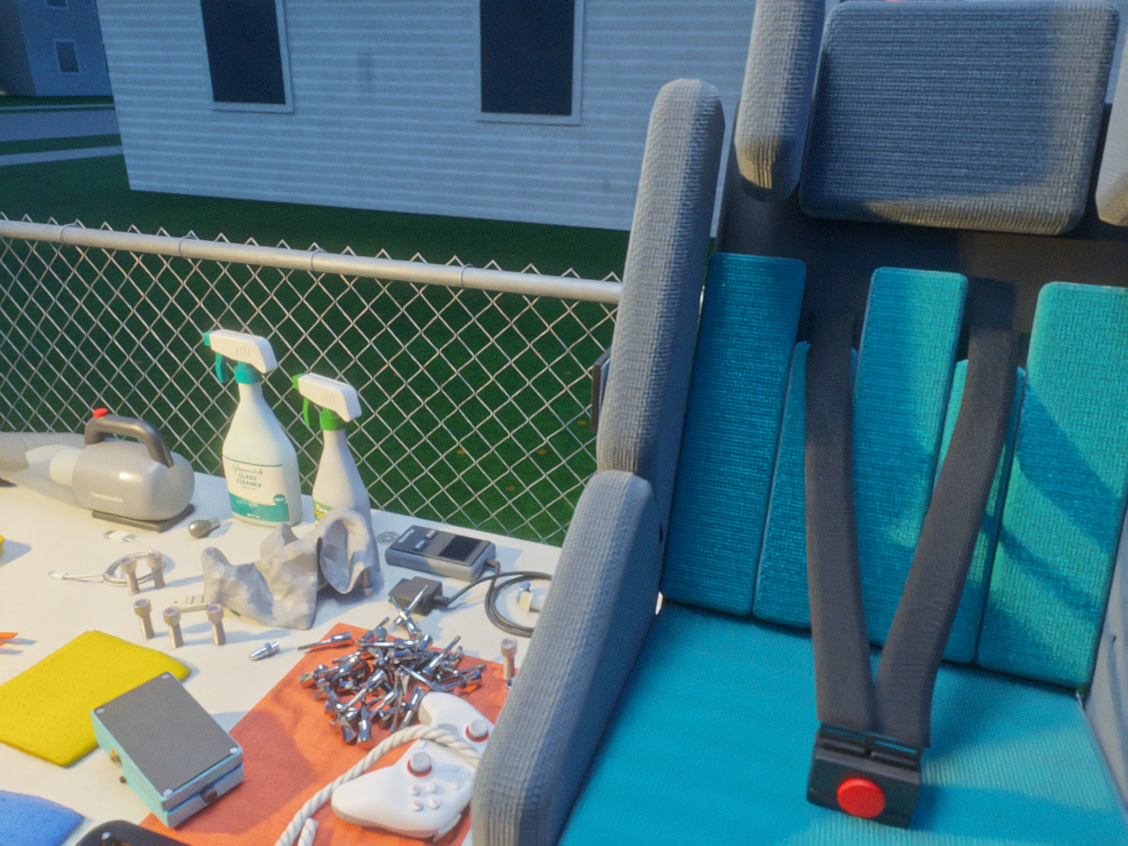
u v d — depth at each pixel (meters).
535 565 1.051
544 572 1.036
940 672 0.633
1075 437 0.596
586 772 0.527
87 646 0.869
